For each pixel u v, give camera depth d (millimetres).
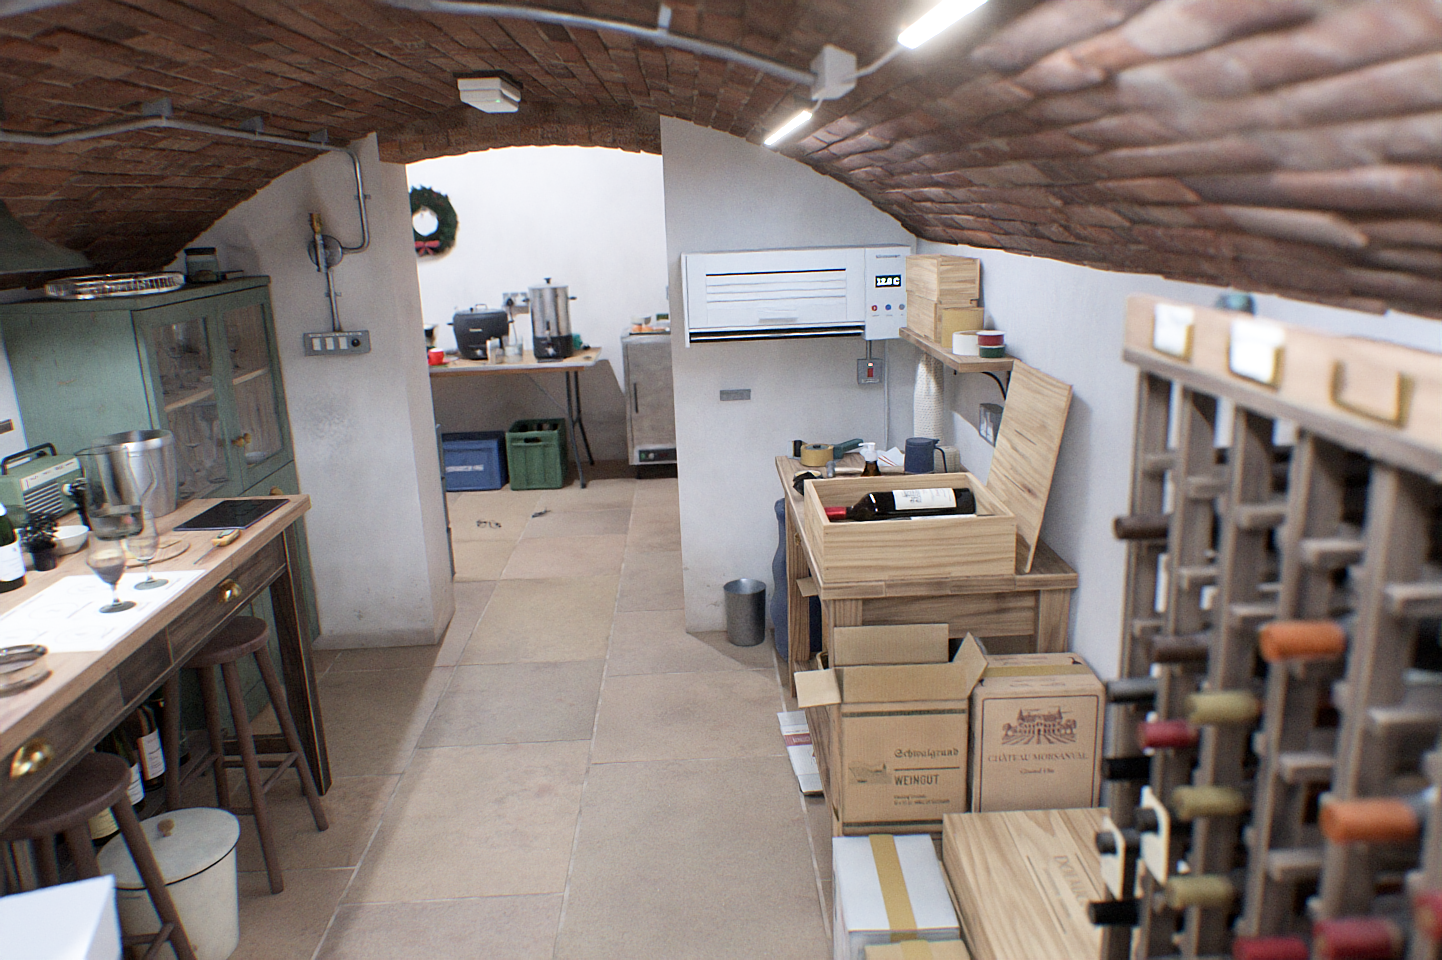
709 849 2683
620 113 3542
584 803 2914
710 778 3013
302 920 2474
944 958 1809
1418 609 813
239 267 3635
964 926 1916
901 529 2206
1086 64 1047
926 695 2071
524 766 3118
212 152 2828
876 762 2113
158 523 2650
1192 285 1676
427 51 2217
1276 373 918
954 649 3392
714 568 3973
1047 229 2017
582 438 6784
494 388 6682
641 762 3120
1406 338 1180
